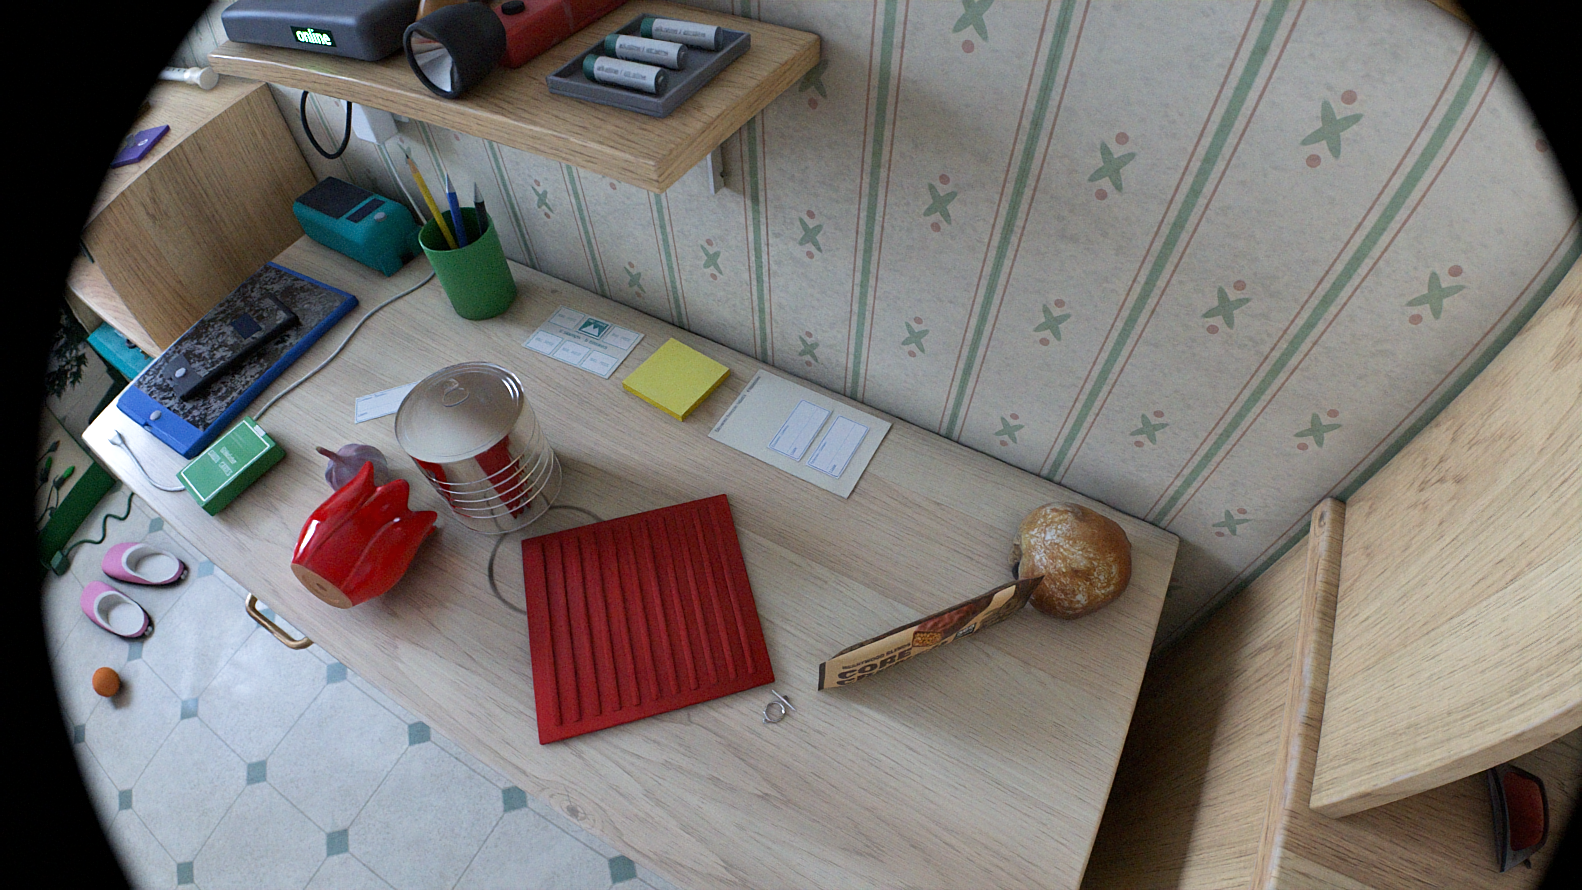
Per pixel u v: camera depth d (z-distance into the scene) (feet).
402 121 2.253
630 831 1.554
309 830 3.595
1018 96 1.324
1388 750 1.095
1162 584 1.956
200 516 1.934
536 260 2.537
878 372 2.140
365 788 3.750
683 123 1.183
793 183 1.745
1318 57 1.019
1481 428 1.184
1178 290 1.478
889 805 1.612
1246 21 1.035
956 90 1.372
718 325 2.333
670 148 1.138
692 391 2.229
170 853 3.410
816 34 1.410
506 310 2.441
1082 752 1.694
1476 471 1.155
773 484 2.084
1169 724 2.205
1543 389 1.019
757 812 1.591
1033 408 1.953
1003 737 1.708
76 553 4.399
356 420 2.149
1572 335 0.962
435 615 1.812
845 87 1.478
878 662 1.654
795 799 1.610
